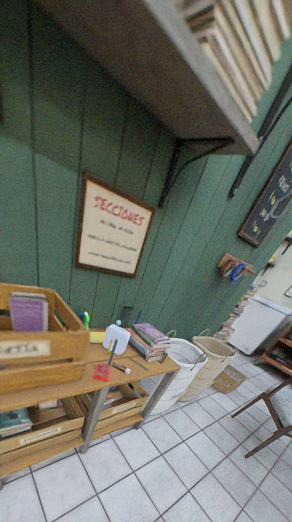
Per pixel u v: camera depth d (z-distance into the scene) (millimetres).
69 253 696
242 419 1886
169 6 301
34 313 648
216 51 381
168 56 358
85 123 496
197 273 1136
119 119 522
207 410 1827
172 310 1269
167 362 965
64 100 454
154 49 355
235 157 761
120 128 536
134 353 934
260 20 385
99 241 711
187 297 1253
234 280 1293
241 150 550
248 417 1943
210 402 1944
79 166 550
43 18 373
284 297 3175
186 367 1139
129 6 302
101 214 652
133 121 539
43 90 429
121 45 372
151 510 1014
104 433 1095
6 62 385
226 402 2034
